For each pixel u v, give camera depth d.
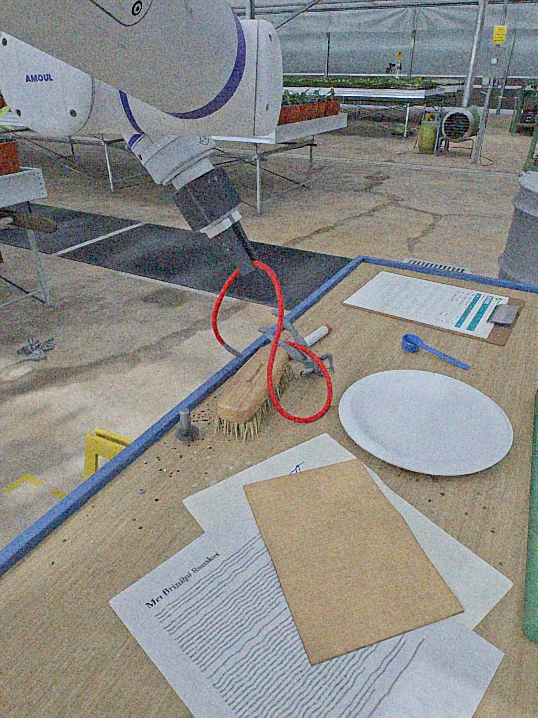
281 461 0.604
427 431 0.652
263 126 0.467
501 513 0.535
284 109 4.180
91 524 0.522
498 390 0.738
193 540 0.505
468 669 0.395
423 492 0.562
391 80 9.709
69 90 0.435
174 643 0.414
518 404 0.708
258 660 0.401
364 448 0.603
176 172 0.610
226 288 0.718
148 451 0.622
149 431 0.637
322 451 0.621
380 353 0.833
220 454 0.617
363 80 10.093
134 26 0.246
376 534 0.500
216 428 0.657
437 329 0.906
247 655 0.405
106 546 0.498
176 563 0.481
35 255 2.657
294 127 4.310
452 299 1.014
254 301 2.927
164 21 0.262
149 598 0.449
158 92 0.330
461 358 0.819
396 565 0.473
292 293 3.029
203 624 0.428
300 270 3.369
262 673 0.392
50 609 0.440
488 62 6.488
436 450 0.619
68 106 0.441
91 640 0.416
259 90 0.436
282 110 4.181
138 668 0.397
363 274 1.148
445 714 0.367
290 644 0.412
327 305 0.999
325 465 0.599
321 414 0.677
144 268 3.403
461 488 0.567
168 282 3.200
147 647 0.410
